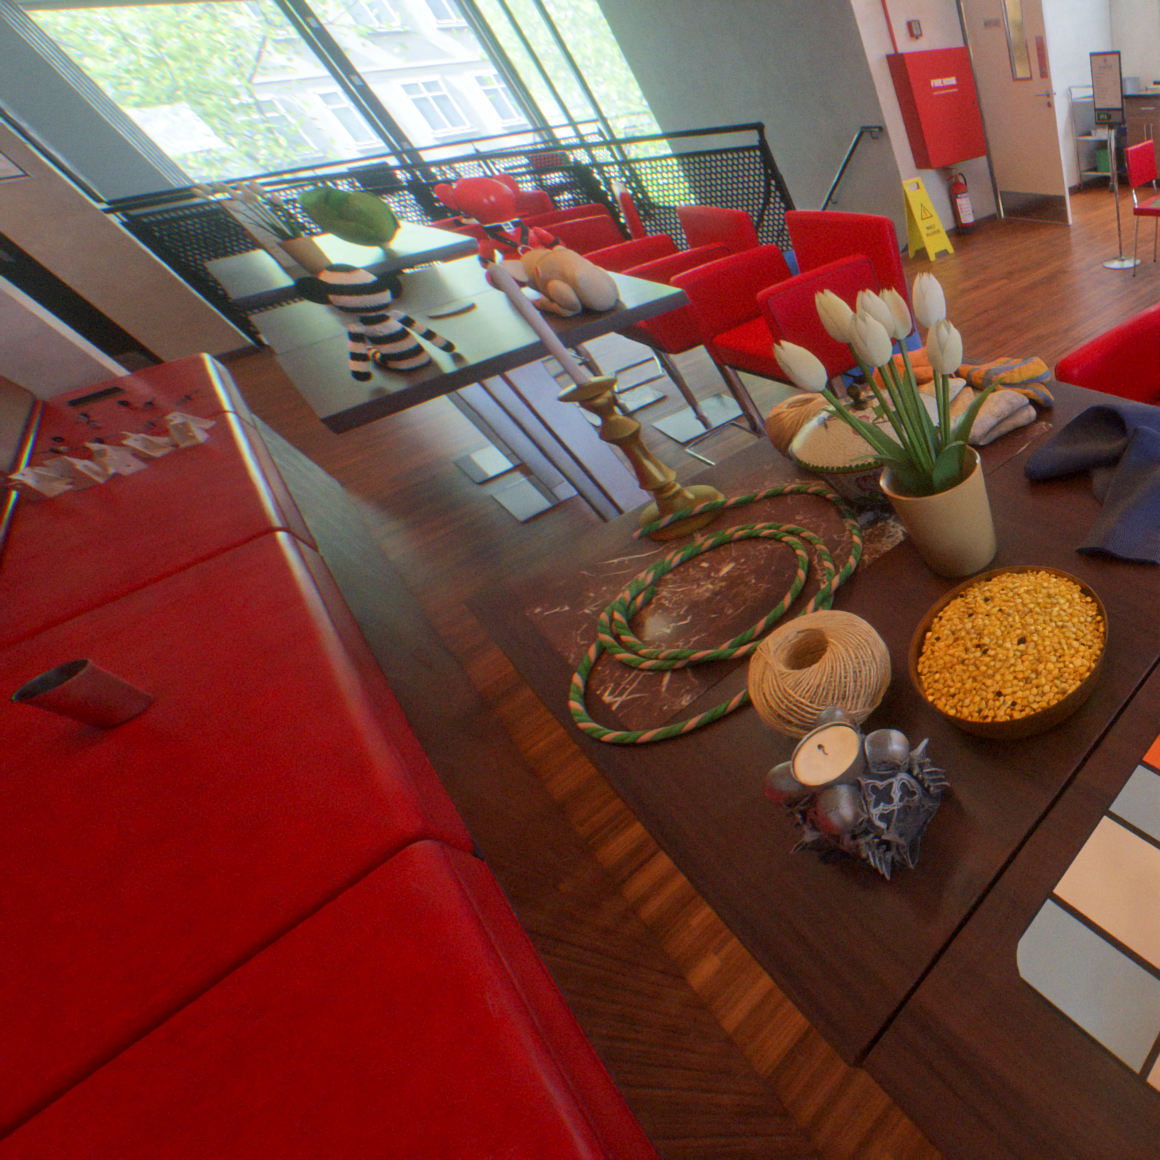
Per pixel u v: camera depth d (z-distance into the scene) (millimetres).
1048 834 360
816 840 341
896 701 438
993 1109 266
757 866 354
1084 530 571
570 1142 504
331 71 6381
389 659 1398
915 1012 295
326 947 626
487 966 615
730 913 334
